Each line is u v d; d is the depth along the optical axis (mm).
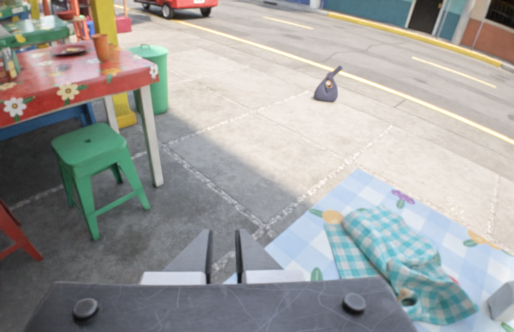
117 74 1109
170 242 1328
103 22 1671
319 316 65
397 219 554
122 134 2065
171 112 2428
